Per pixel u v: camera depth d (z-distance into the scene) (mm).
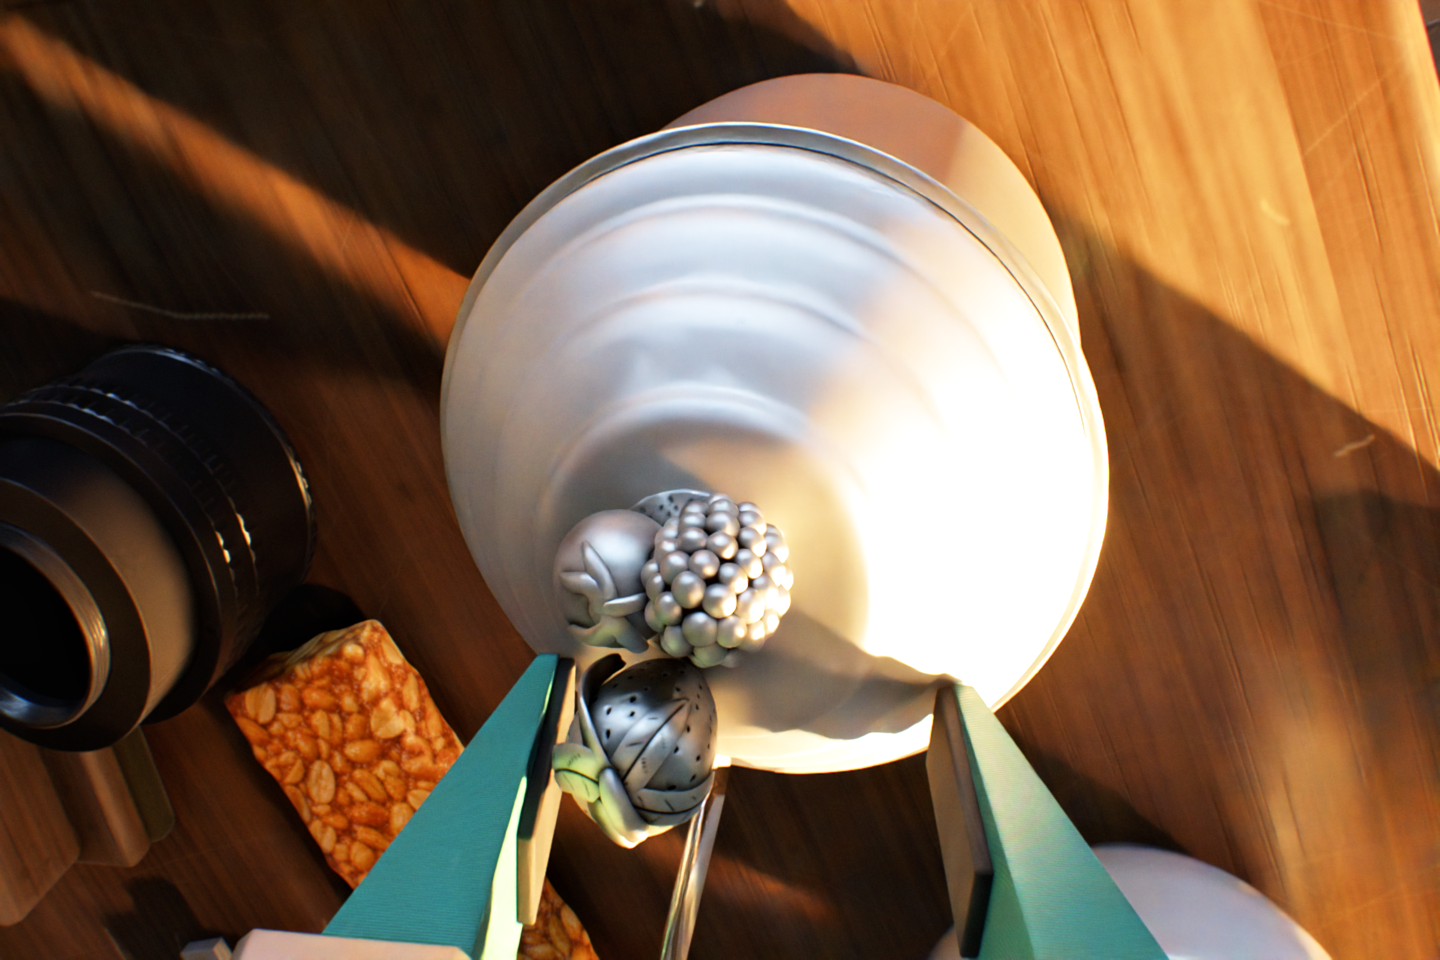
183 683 267
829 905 301
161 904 360
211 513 255
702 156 152
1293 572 241
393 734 287
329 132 252
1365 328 220
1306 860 265
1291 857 266
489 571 182
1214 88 211
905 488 144
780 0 221
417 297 262
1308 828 262
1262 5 204
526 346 157
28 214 277
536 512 155
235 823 338
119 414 253
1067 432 154
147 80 257
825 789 288
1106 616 254
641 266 150
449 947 106
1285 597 243
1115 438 239
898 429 143
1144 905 225
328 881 339
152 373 271
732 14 224
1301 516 236
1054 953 116
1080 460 156
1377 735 250
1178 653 253
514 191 247
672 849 306
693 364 143
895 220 148
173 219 268
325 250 263
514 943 139
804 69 225
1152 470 239
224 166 260
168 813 337
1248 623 247
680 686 142
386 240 258
